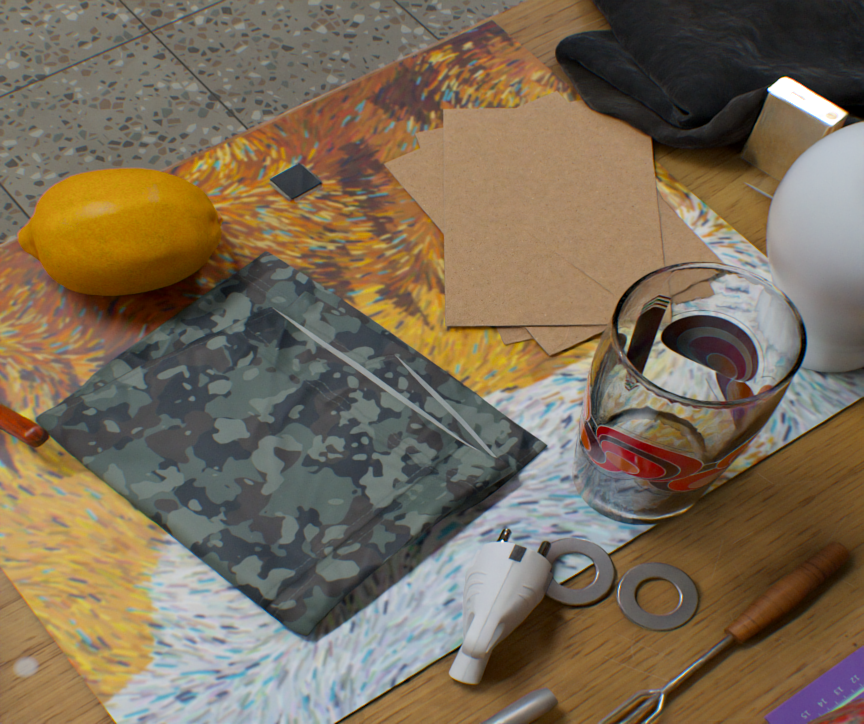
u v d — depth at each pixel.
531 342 0.689
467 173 0.737
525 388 0.676
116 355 0.681
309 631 0.602
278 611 0.604
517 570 0.589
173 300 0.698
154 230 0.646
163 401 0.663
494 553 0.597
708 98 0.731
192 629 0.611
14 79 1.773
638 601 0.625
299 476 0.641
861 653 0.611
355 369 0.670
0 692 0.598
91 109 1.751
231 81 1.779
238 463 0.643
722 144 0.736
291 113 0.761
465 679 0.592
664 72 0.746
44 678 0.601
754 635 0.618
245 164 0.742
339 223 0.724
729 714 0.600
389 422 0.656
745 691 0.605
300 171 0.737
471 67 0.780
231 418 0.655
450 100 0.768
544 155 0.744
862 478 0.658
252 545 0.618
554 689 0.604
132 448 0.646
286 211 0.727
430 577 0.626
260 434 0.651
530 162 0.741
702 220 0.730
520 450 0.657
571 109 0.760
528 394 0.674
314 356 0.675
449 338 0.690
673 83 0.740
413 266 0.711
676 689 0.605
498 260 0.709
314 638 0.610
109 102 1.757
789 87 0.695
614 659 0.611
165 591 0.620
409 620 0.615
